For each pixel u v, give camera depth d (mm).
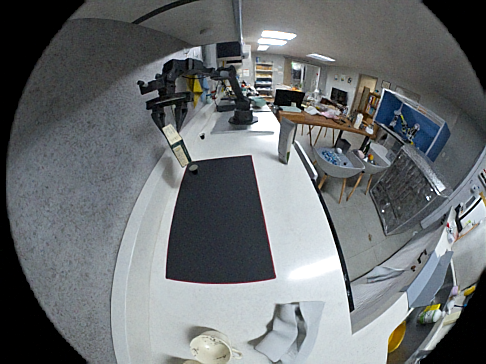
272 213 374
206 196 411
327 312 161
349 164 1072
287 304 177
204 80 698
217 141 658
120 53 93
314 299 195
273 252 294
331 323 135
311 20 719
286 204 395
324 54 2379
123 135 221
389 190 1004
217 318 167
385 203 1042
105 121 146
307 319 144
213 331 130
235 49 1060
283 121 432
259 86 4974
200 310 176
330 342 93
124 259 162
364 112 2812
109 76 104
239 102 730
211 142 653
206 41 455
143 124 301
